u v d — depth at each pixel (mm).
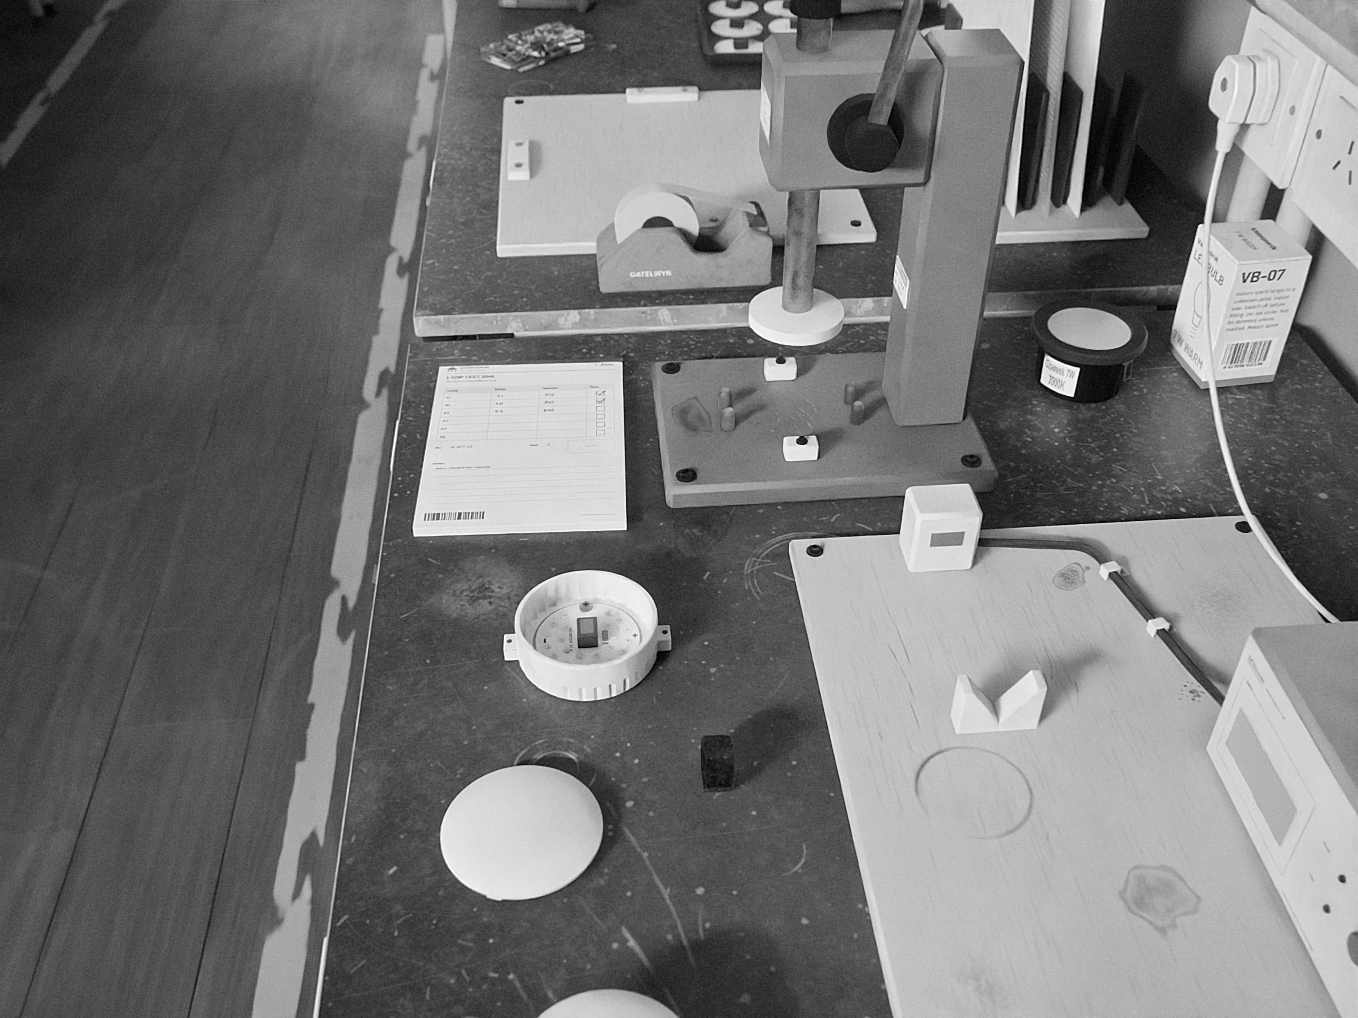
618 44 1669
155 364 2468
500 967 667
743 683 819
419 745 780
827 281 1206
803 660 835
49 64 3634
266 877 1595
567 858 704
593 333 1189
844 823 737
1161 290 1204
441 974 664
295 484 2189
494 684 818
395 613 866
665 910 693
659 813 742
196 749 1750
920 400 977
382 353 2498
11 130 3293
